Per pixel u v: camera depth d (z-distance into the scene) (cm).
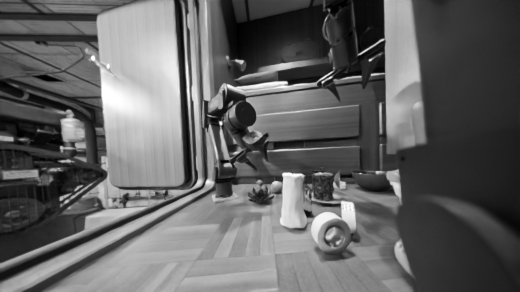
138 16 59.9
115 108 64.0
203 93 58.8
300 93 63.2
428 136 5.4
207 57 58.5
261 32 138.2
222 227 24.7
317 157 61.0
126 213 83.5
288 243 19.2
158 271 15.1
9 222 56.3
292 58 130.3
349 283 12.8
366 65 31.1
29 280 13.1
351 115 58.0
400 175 6.4
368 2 120.9
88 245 18.6
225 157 43.7
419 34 5.6
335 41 28.3
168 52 58.0
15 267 14.0
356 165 58.4
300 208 23.5
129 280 14.1
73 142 80.3
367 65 30.7
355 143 60.0
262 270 14.7
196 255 17.5
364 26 122.1
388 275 13.5
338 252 16.8
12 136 61.1
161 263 16.3
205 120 49.0
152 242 20.8
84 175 78.7
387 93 48.4
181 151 58.7
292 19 132.6
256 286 12.9
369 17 121.2
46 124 70.1
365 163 59.6
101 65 59.1
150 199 189.7
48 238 79.2
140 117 61.7
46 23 72.3
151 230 24.7
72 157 74.1
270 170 64.9
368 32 118.5
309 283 12.9
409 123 43.2
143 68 60.4
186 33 59.9
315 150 61.0
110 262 16.9
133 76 61.5
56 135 80.5
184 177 59.2
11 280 13.2
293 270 14.5
